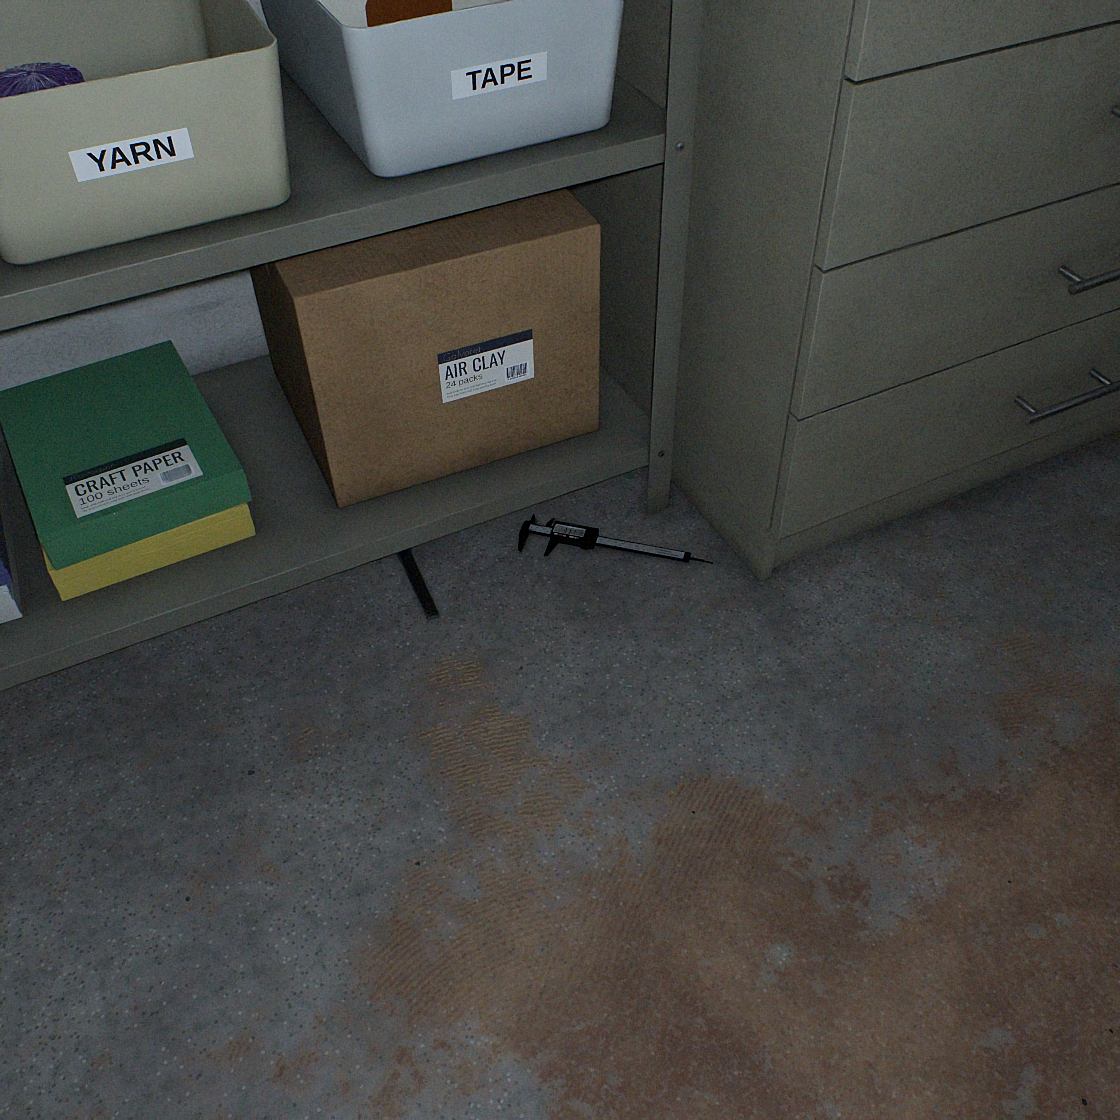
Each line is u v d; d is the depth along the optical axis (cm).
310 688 132.8
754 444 133.4
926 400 131.8
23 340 144.2
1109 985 105.7
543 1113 98.5
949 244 115.8
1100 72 109.7
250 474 142.3
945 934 109.7
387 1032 103.7
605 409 150.7
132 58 123.4
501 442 141.5
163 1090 100.3
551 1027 103.9
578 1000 105.6
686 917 111.4
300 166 111.2
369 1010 105.2
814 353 117.1
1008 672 132.8
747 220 118.7
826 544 147.9
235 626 140.0
